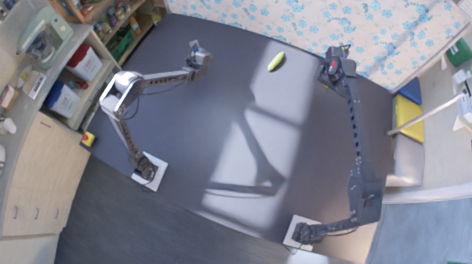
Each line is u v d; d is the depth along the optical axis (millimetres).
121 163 931
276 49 1217
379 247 1422
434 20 565
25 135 775
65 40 966
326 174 960
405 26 707
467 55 699
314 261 1401
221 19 1254
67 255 1232
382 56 965
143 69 1132
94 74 1413
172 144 982
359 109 507
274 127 1035
